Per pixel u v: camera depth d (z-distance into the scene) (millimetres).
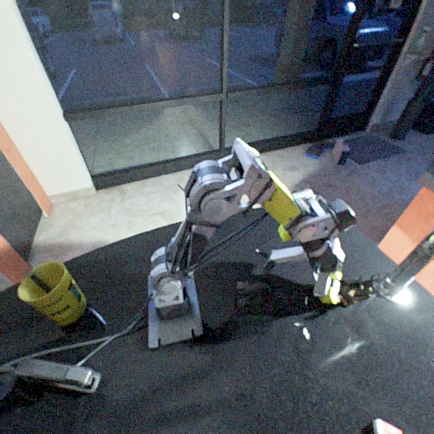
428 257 458
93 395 414
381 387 419
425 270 1082
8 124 1794
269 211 350
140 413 395
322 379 428
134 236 701
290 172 2677
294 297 549
